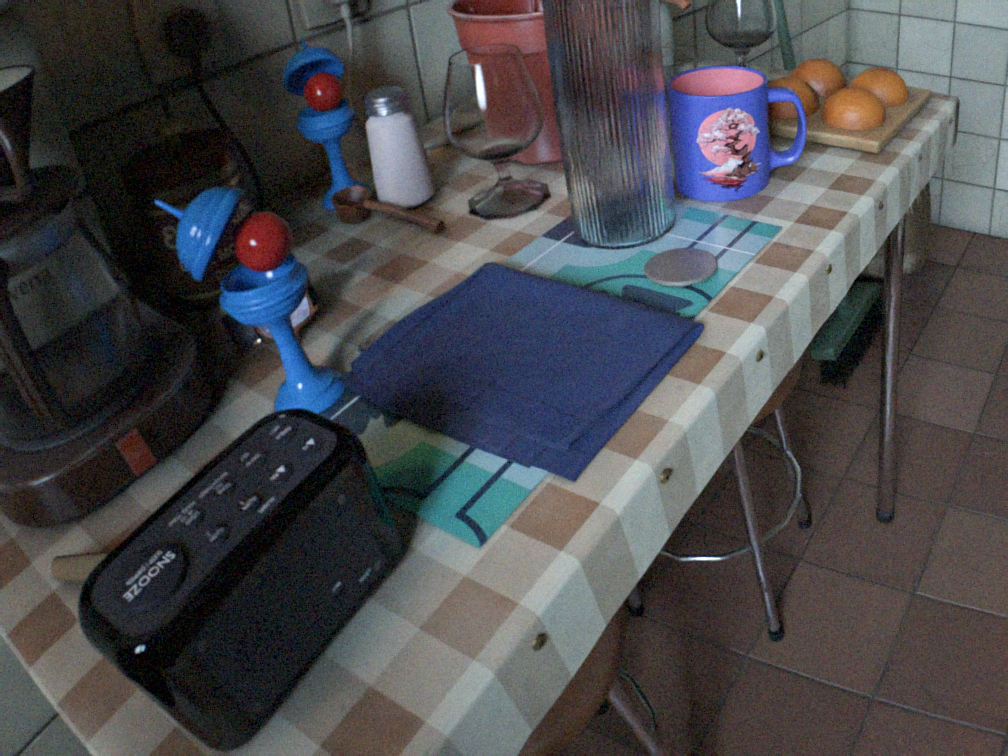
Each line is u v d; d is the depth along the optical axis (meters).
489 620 0.306
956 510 1.346
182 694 0.191
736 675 1.019
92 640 0.176
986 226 2.227
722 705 0.972
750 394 0.523
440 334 0.465
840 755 0.929
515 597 0.319
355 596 0.288
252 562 0.230
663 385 0.466
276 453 0.272
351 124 0.605
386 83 0.731
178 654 0.191
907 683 1.039
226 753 0.214
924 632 1.120
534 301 0.510
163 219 0.417
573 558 0.346
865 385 1.625
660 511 0.422
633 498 0.392
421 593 0.309
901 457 1.451
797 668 1.041
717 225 0.644
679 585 1.142
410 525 0.342
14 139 0.228
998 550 1.273
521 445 0.398
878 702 1.007
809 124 0.823
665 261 0.577
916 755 0.940
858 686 1.027
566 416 0.420
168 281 0.442
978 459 1.462
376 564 0.302
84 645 0.225
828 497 1.345
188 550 0.218
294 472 0.265
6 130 0.225
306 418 0.292
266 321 0.357
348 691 0.257
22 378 0.234
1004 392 1.642
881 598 1.168
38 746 0.351
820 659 1.059
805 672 1.037
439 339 0.461
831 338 1.576
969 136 2.112
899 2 1.988
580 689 0.548
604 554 0.368
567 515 0.368
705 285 0.564
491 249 0.581
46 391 0.246
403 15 0.732
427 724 0.255
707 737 0.926
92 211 0.364
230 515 0.238
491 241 0.591
